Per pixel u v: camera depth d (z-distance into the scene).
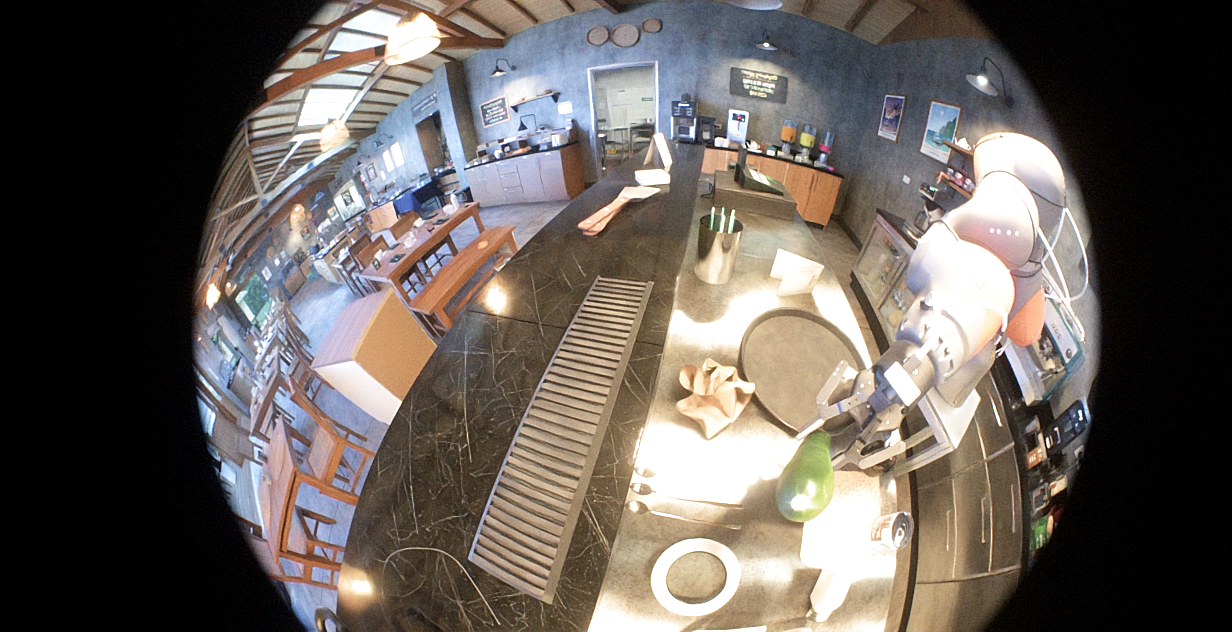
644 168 0.947
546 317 0.372
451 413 0.260
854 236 2.774
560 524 0.185
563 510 0.195
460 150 3.189
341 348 0.649
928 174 1.152
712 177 1.501
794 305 0.663
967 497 0.338
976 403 0.345
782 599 0.215
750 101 2.417
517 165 3.210
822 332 0.587
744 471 0.387
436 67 1.928
